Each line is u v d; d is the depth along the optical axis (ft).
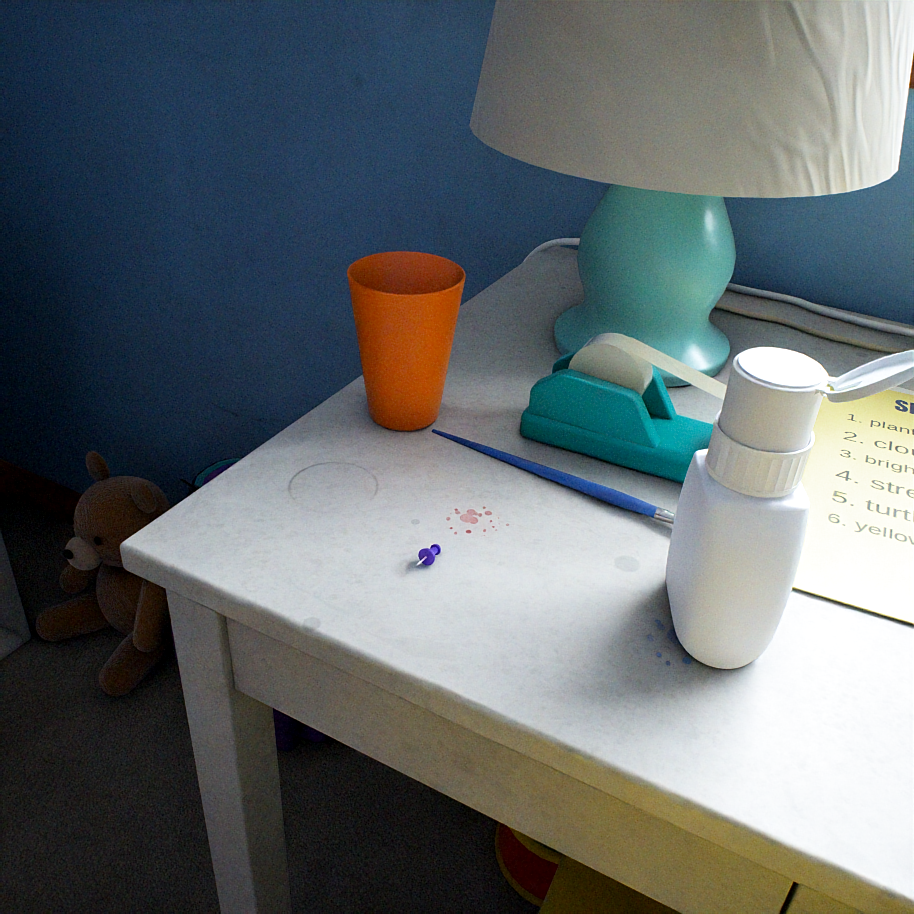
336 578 1.592
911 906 1.130
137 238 4.132
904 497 1.874
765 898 1.349
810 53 1.632
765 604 1.354
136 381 4.631
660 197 2.093
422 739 1.584
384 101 3.194
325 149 3.409
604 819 1.445
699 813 1.235
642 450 1.884
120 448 4.979
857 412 2.172
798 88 1.652
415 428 2.015
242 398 4.296
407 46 3.054
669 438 1.905
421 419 2.005
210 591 1.566
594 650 1.472
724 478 1.332
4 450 5.596
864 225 2.626
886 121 1.792
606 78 1.701
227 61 3.438
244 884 2.187
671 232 2.098
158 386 4.563
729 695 1.403
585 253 2.236
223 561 1.616
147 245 4.122
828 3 1.604
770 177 1.712
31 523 5.560
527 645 1.474
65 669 4.580
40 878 3.643
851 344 2.512
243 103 3.493
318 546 1.664
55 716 4.329
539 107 1.806
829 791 1.262
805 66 1.639
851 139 1.738
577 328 2.353
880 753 1.322
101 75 3.778
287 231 3.684
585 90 1.729
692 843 1.371
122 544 1.647
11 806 3.911
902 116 1.870
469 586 1.590
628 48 1.663
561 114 1.775
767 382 1.235
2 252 4.670
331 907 3.597
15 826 3.832
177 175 3.833
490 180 3.137
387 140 3.261
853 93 1.698
